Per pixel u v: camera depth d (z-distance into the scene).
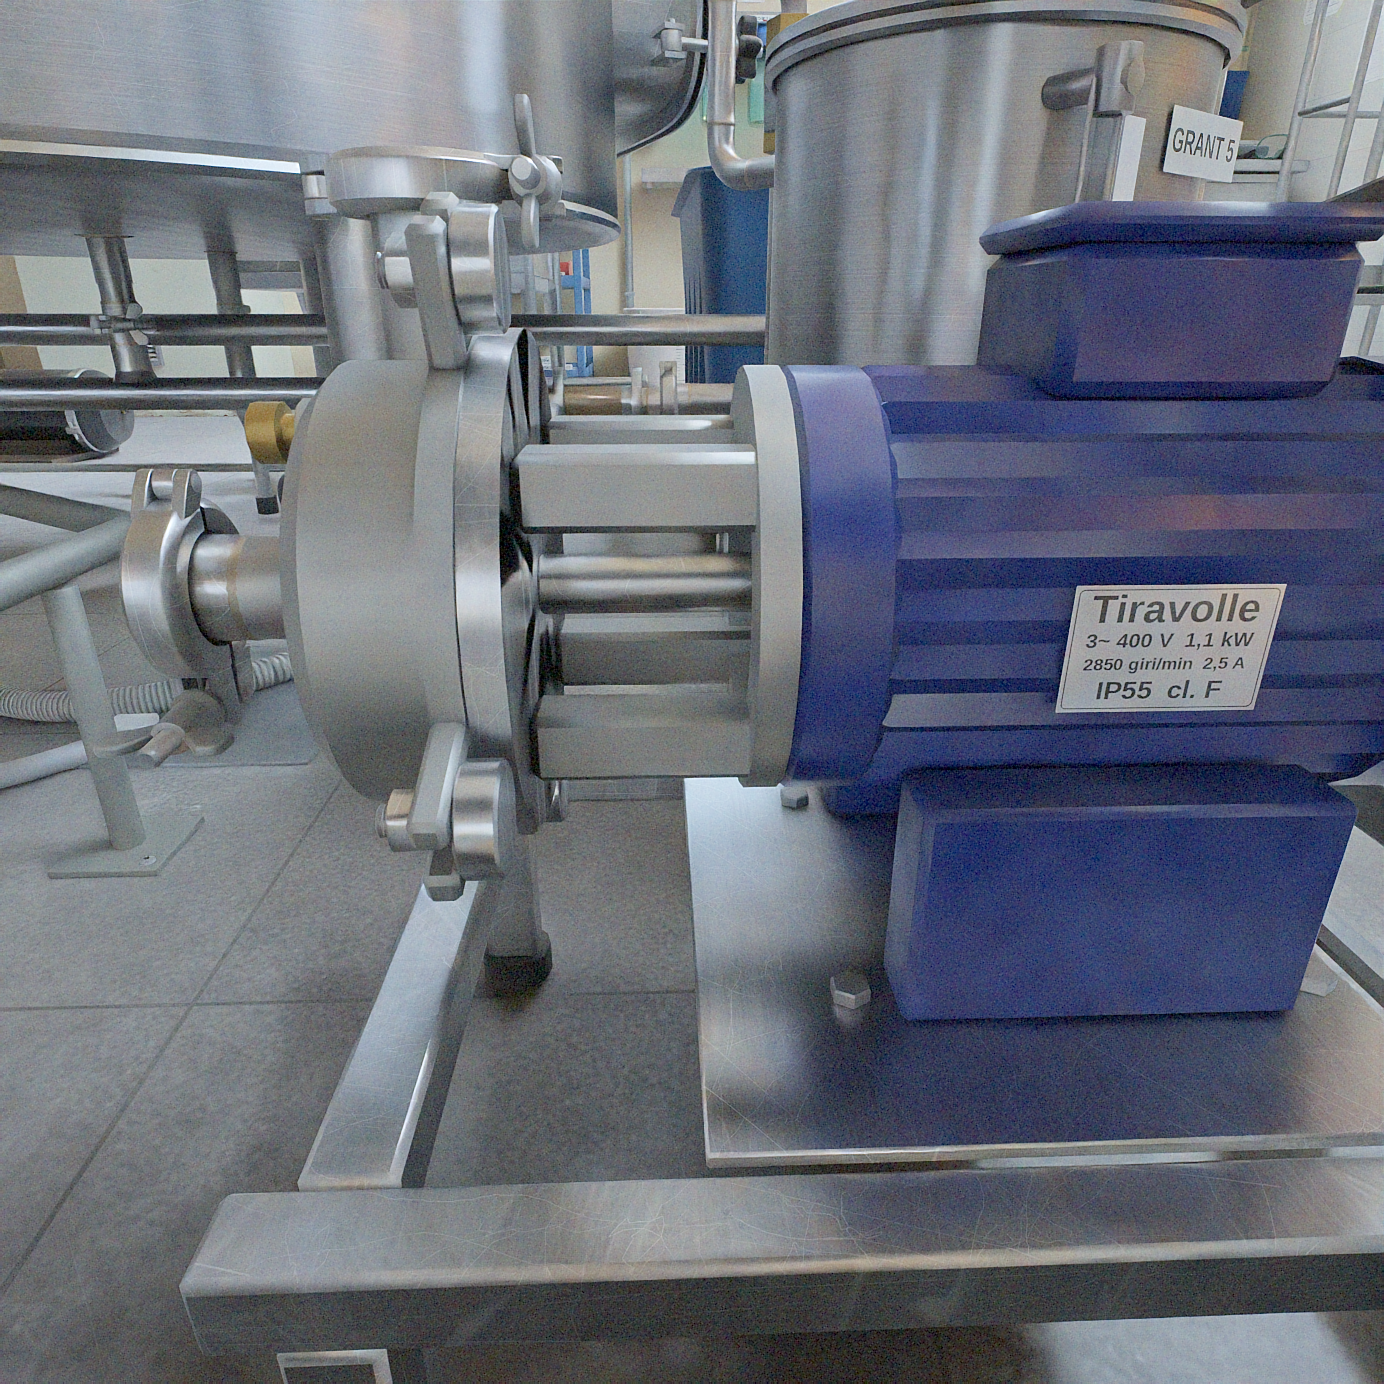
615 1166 0.452
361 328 0.741
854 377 0.292
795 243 0.640
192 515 0.313
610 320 1.137
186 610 0.308
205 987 0.572
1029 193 0.547
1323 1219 0.253
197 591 0.312
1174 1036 0.309
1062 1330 0.380
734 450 0.272
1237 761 0.316
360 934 0.620
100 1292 0.394
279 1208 0.256
